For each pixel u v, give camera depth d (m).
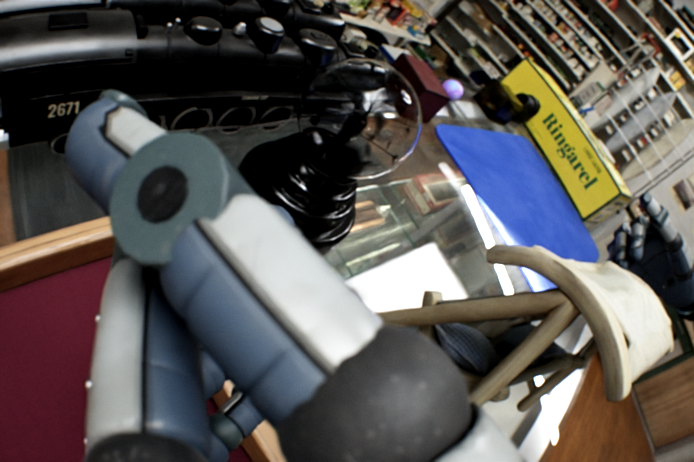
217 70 0.226
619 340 0.136
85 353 0.158
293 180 0.248
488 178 0.523
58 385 0.142
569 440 1.906
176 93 0.219
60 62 0.142
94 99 0.178
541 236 0.537
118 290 0.052
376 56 0.324
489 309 0.197
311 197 0.251
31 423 0.124
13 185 0.971
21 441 0.116
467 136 0.561
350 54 0.298
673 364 2.081
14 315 0.142
